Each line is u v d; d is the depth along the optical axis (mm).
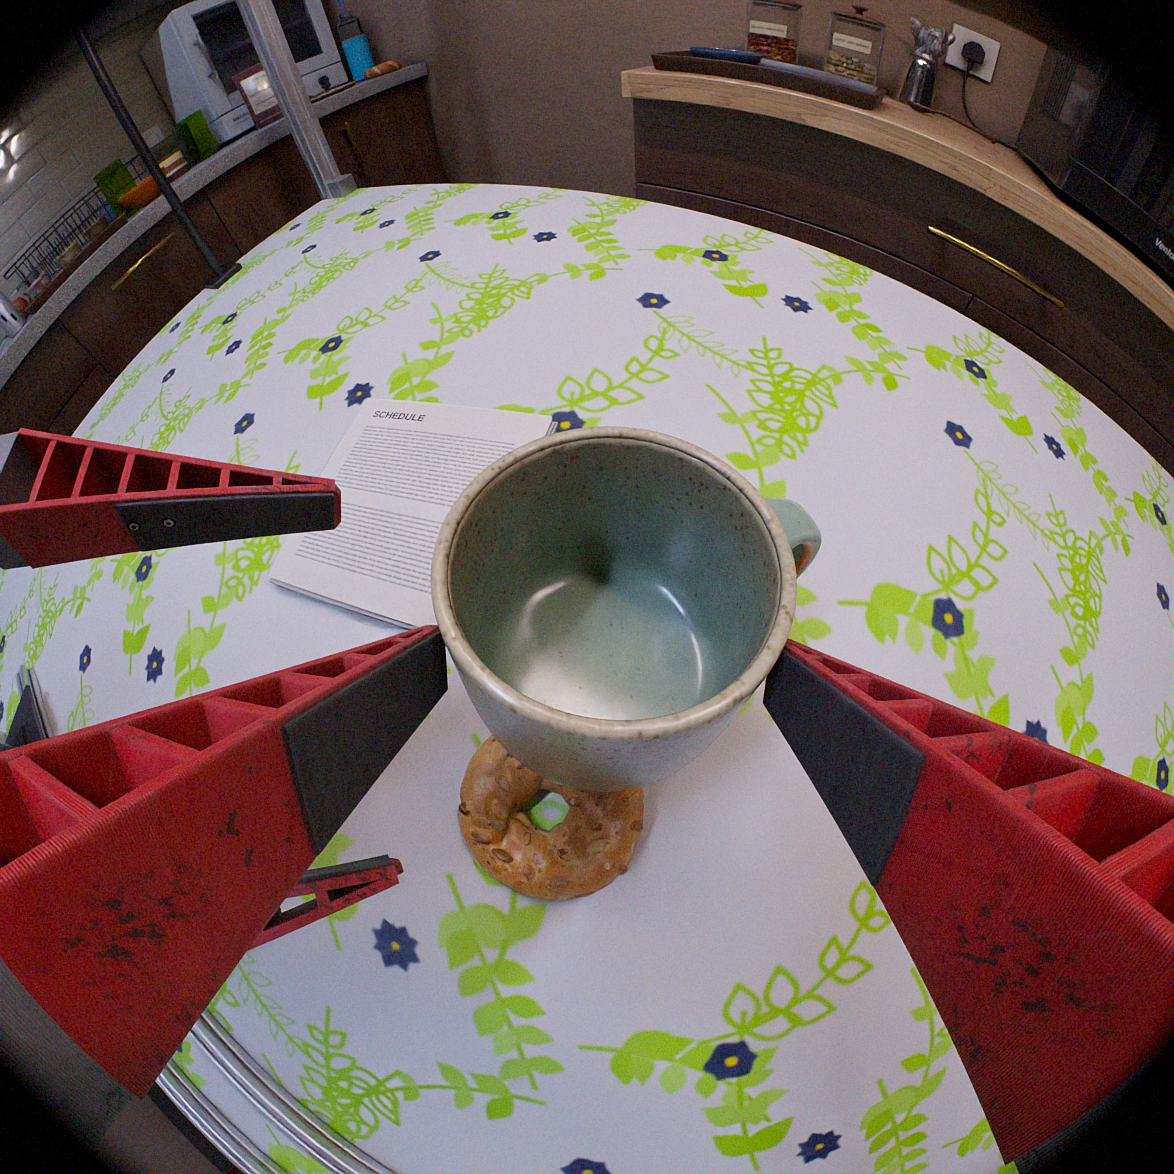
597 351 327
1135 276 189
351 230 503
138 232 453
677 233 399
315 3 440
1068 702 189
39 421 469
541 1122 138
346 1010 168
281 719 50
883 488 260
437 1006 171
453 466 279
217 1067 128
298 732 52
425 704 97
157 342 484
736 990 164
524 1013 168
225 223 624
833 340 317
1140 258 187
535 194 473
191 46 318
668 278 362
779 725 94
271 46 293
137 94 389
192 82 416
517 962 180
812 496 262
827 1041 143
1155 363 244
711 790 206
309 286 442
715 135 414
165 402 398
